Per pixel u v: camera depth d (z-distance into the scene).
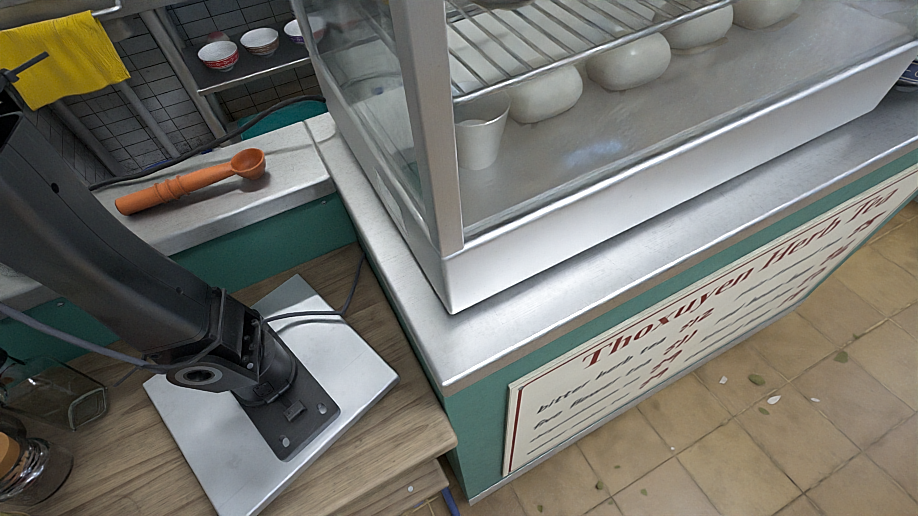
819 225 0.676
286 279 0.630
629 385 0.873
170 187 0.519
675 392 1.237
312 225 0.609
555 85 0.392
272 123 1.722
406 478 0.745
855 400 1.199
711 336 0.915
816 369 1.253
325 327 0.560
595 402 0.833
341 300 0.603
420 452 0.481
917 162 0.708
